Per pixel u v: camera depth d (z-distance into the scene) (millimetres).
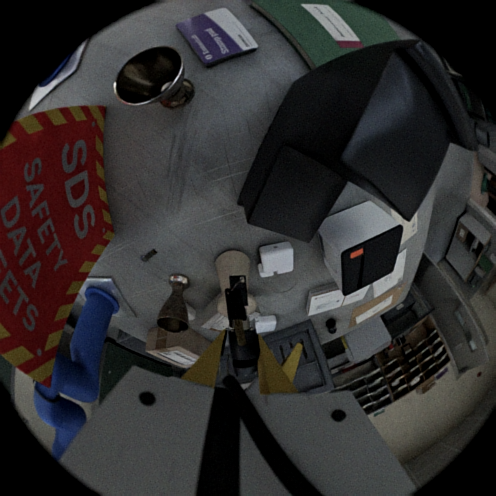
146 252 326
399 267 516
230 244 349
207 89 155
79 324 269
